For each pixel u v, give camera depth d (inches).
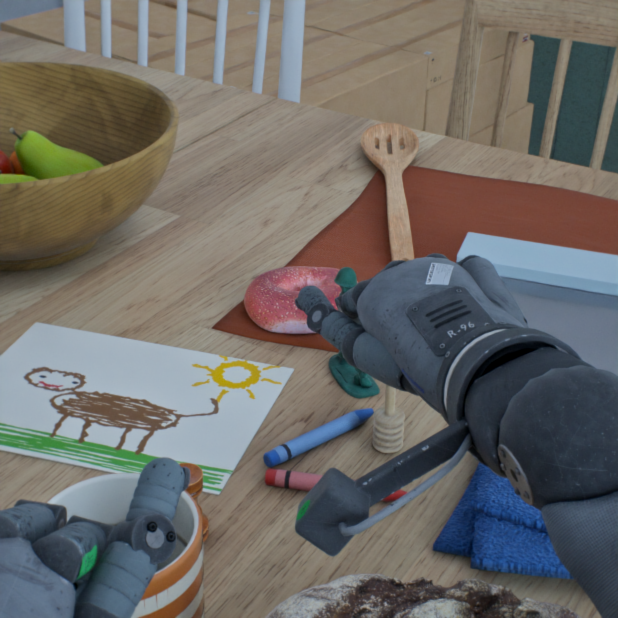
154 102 39.89
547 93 109.57
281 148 46.72
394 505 18.13
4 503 27.54
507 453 17.72
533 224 40.88
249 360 33.00
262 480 28.32
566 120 109.77
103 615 14.19
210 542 26.40
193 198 42.46
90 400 31.12
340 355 32.62
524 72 100.40
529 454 17.30
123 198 35.28
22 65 41.79
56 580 13.62
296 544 26.37
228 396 31.34
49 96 42.13
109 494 22.71
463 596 19.62
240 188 43.29
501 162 45.72
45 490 27.95
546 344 20.30
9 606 13.20
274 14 96.65
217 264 38.03
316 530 18.34
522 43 98.46
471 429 19.23
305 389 31.76
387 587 19.98
